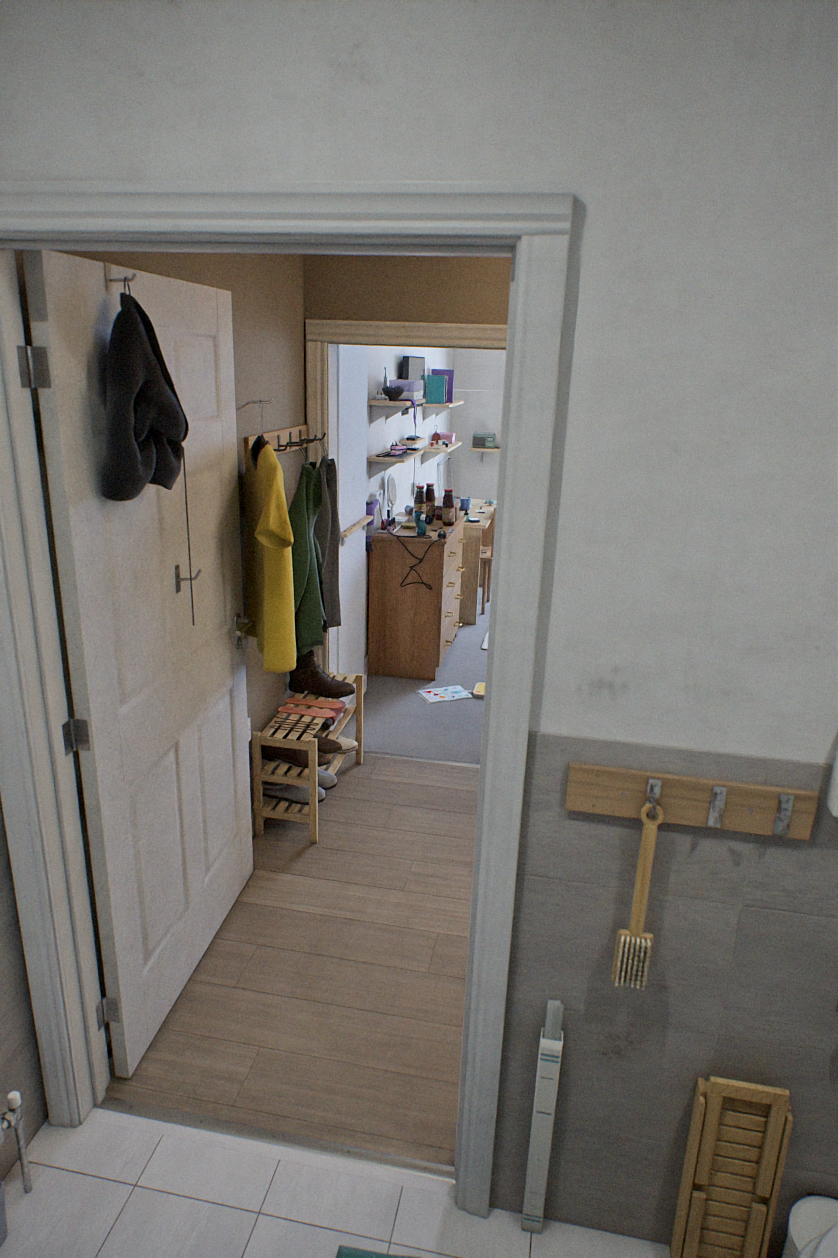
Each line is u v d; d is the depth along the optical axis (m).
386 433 4.870
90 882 2.099
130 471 1.713
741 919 1.488
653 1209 1.742
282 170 1.248
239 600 2.617
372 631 4.806
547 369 1.231
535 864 1.534
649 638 1.366
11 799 1.693
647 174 1.158
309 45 1.188
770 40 1.084
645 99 1.131
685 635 1.353
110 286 1.716
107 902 1.938
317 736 3.298
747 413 1.230
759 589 1.307
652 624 1.358
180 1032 2.271
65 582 1.687
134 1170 1.884
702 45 1.100
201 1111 2.037
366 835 3.241
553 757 1.459
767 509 1.267
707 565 1.311
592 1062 1.652
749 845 1.440
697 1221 1.632
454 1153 1.953
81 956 1.896
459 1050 2.245
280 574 2.478
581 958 1.580
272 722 3.177
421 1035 2.290
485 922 1.572
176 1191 1.841
